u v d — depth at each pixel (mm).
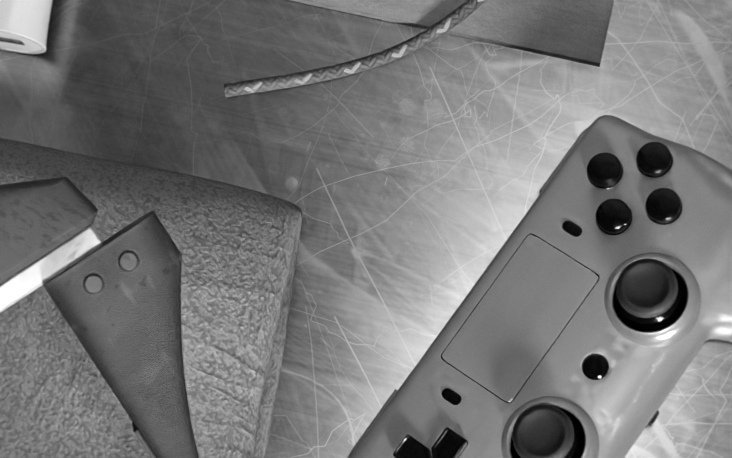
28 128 651
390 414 584
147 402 447
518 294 587
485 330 585
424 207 638
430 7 649
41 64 656
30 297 604
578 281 584
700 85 643
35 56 656
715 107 641
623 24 649
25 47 648
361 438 591
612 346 575
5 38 645
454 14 642
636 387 571
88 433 608
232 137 647
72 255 447
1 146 620
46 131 650
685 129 640
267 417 621
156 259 444
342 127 646
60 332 603
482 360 582
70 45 657
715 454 616
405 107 646
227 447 606
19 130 651
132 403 446
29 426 610
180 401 448
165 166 646
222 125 648
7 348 610
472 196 638
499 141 642
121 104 651
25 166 613
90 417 607
